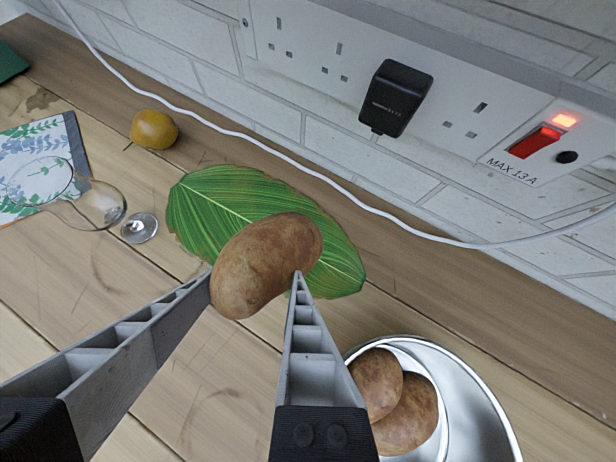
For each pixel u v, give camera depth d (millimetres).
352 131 289
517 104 152
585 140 148
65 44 478
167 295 101
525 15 138
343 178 381
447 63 154
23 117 400
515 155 174
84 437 56
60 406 51
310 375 64
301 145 374
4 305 287
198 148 391
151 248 321
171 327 90
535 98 144
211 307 295
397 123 181
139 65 446
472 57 150
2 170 355
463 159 238
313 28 182
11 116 400
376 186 356
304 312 91
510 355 288
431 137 205
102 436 61
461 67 152
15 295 291
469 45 155
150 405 254
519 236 283
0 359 264
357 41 173
